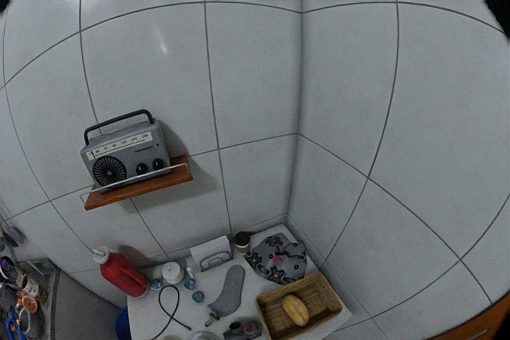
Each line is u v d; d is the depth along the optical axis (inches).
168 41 11.55
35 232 12.24
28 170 9.37
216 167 20.90
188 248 26.75
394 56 7.92
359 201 15.83
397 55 7.69
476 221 4.29
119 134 11.97
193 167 19.61
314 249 25.98
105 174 12.26
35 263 12.78
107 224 18.14
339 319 17.06
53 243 14.70
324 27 12.40
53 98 8.53
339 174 17.83
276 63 16.59
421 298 8.21
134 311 18.08
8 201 7.93
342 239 19.30
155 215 20.76
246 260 26.72
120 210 18.13
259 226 31.08
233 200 24.90
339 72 13.50
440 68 4.98
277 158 24.04
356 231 16.85
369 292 15.22
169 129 16.14
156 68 12.50
